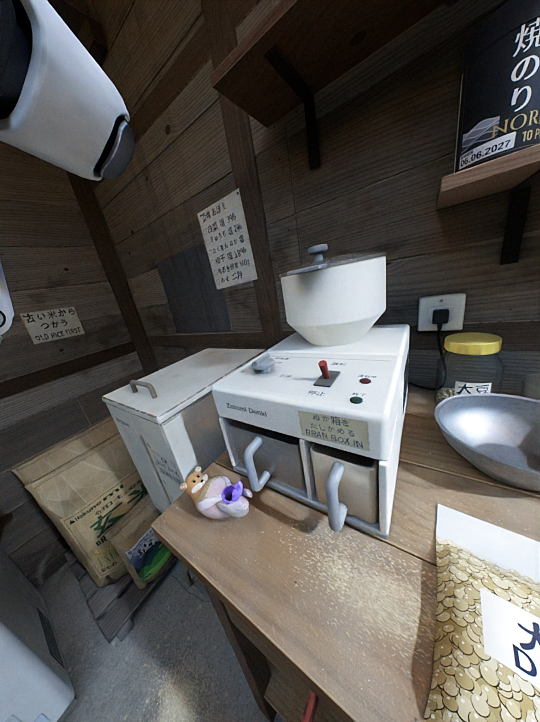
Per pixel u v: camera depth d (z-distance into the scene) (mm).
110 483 908
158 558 928
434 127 438
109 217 1166
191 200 832
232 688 682
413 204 495
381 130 481
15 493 981
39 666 624
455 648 191
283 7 341
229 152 681
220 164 715
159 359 1433
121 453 954
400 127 463
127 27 721
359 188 540
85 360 1161
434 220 486
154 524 377
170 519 380
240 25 552
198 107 687
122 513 929
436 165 455
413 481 361
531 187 400
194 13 599
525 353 483
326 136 537
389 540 293
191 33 621
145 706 682
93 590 943
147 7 662
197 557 317
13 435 968
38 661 626
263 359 386
